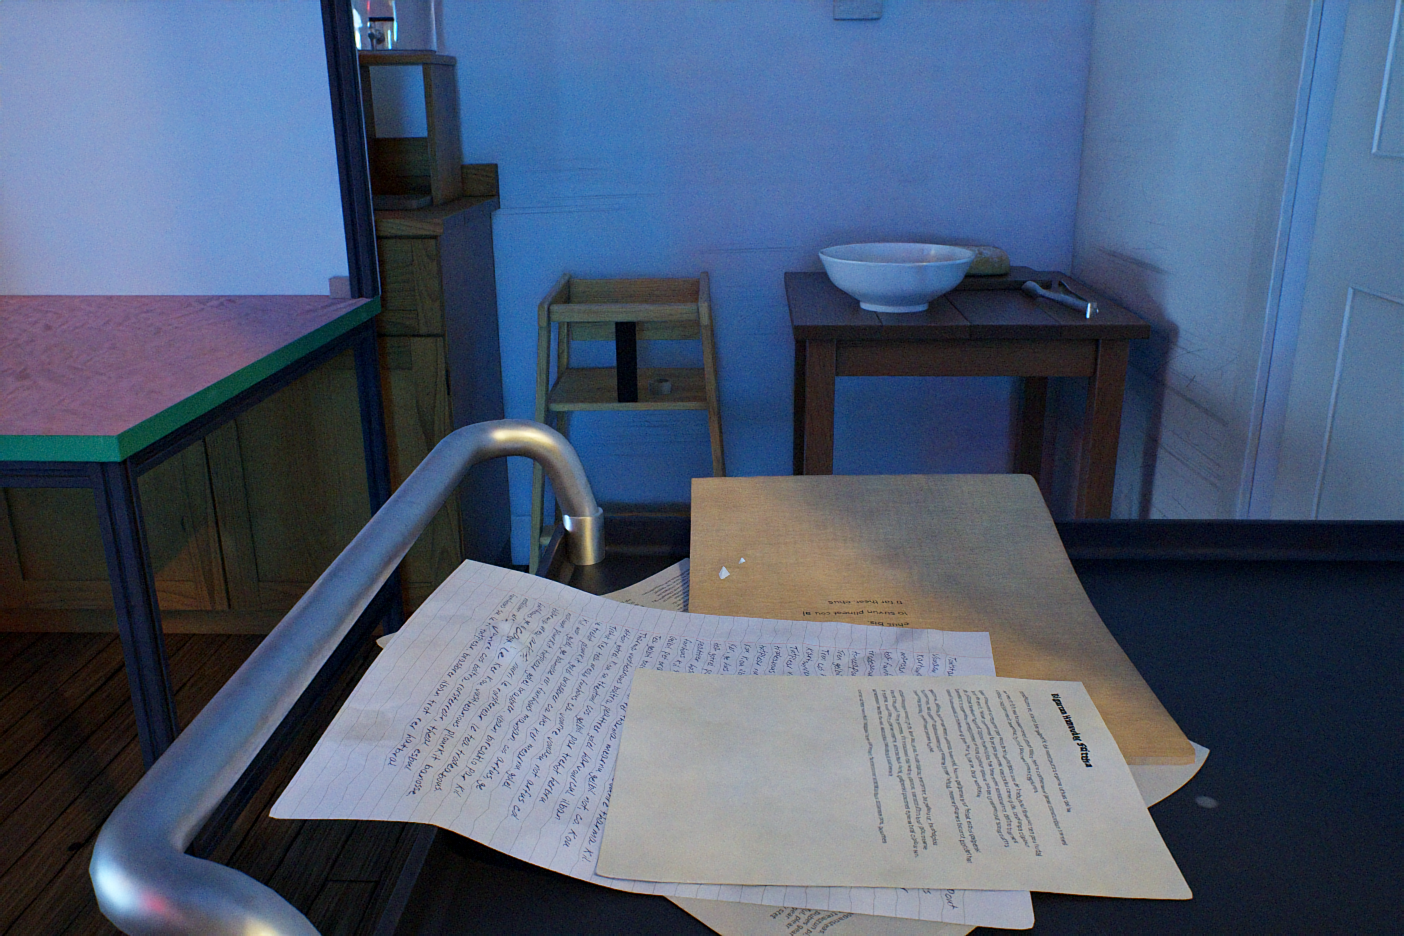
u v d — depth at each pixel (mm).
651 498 2801
